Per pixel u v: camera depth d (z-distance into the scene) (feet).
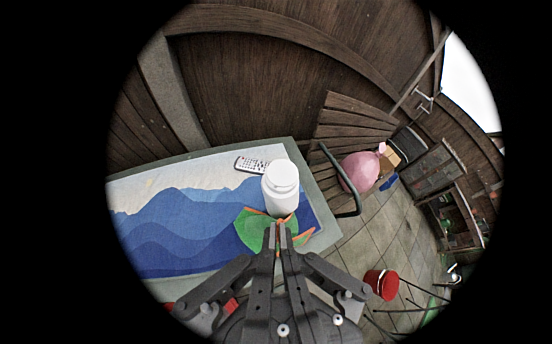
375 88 1.801
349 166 1.774
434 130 3.806
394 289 1.278
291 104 1.539
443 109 2.970
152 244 0.293
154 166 0.651
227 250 0.584
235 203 0.833
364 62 1.085
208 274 0.413
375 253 2.482
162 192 0.564
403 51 1.014
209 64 0.597
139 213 0.333
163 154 0.932
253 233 0.641
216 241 0.590
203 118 1.013
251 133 1.649
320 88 1.460
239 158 1.043
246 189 0.946
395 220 3.496
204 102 0.881
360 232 2.861
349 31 0.735
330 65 1.152
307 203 1.052
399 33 0.707
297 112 1.716
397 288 1.245
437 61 1.074
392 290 1.289
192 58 0.456
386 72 1.457
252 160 1.081
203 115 0.984
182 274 0.311
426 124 4.171
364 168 1.526
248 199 0.897
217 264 0.488
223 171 0.965
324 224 1.000
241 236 0.663
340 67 1.219
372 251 2.514
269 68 0.943
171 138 0.884
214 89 0.833
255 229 0.597
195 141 1.062
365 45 0.936
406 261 2.368
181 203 0.618
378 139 2.786
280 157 1.306
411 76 1.656
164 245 0.355
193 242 0.501
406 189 5.169
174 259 0.343
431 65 1.342
